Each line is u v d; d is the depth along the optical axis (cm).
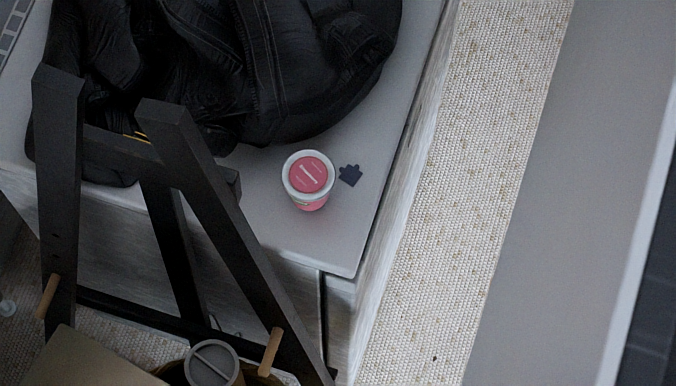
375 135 150.5
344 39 142.0
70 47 146.0
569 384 45.8
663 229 41.2
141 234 159.4
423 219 236.0
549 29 250.4
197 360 164.7
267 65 140.5
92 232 167.2
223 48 141.9
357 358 205.6
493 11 252.0
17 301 230.7
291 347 160.1
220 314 190.0
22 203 164.9
